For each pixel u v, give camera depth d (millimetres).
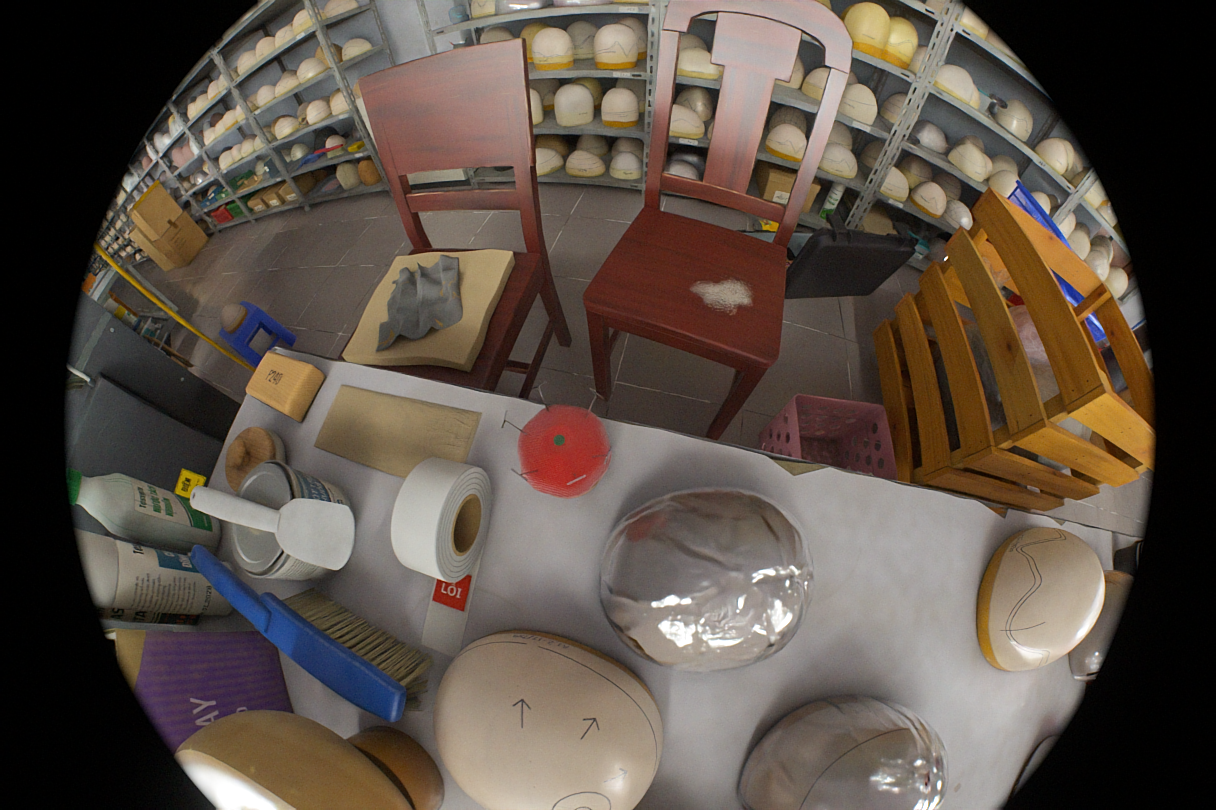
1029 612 154
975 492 637
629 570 200
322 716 192
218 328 1396
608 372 964
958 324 602
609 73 989
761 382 1111
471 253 706
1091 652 122
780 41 386
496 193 632
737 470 283
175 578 158
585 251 1377
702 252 736
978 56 520
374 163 1586
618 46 896
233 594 171
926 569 236
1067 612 123
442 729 150
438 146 545
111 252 2339
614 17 1031
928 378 715
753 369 671
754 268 717
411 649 227
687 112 1112
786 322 1214
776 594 170
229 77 714
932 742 125
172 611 148
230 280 1605
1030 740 126
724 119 567
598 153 1573
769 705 205
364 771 119
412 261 705
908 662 204
